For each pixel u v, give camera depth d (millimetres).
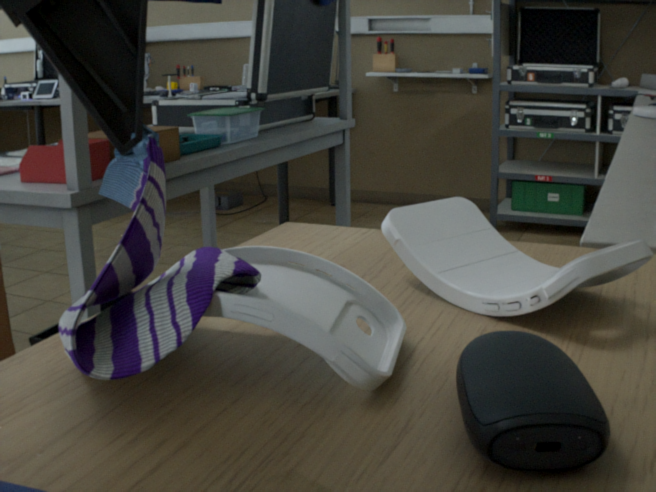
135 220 307
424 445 283
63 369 353
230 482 260
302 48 2261
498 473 262
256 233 4235
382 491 253
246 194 5335
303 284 371
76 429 296
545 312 420
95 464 270
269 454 279
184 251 3892
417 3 4535
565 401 258
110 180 344
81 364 291
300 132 2212
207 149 1878
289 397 325
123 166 332
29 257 3830
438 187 4783
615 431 286
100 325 323
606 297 442
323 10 2332
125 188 349
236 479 262
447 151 4702
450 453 277
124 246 303
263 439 290
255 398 324
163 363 361
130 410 313
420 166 4795
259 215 4677
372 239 584
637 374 336
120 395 327
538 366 284
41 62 5456
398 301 444
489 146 4589
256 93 2112
